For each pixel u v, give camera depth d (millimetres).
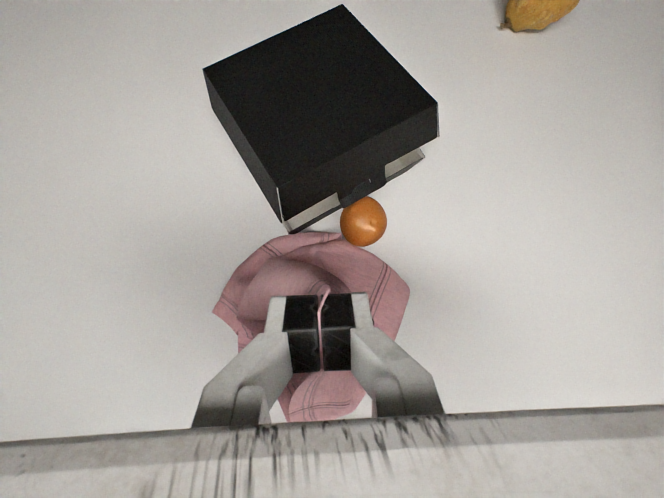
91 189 368
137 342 341
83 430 324
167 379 336
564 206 393
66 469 55
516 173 398
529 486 51
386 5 432
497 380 353
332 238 351
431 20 431
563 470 53
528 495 50
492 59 425
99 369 335
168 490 52
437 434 58
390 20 428
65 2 408
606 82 427
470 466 54
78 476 54
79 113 383
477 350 357
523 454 55
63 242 356
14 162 369
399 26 427
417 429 59
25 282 346
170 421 329
